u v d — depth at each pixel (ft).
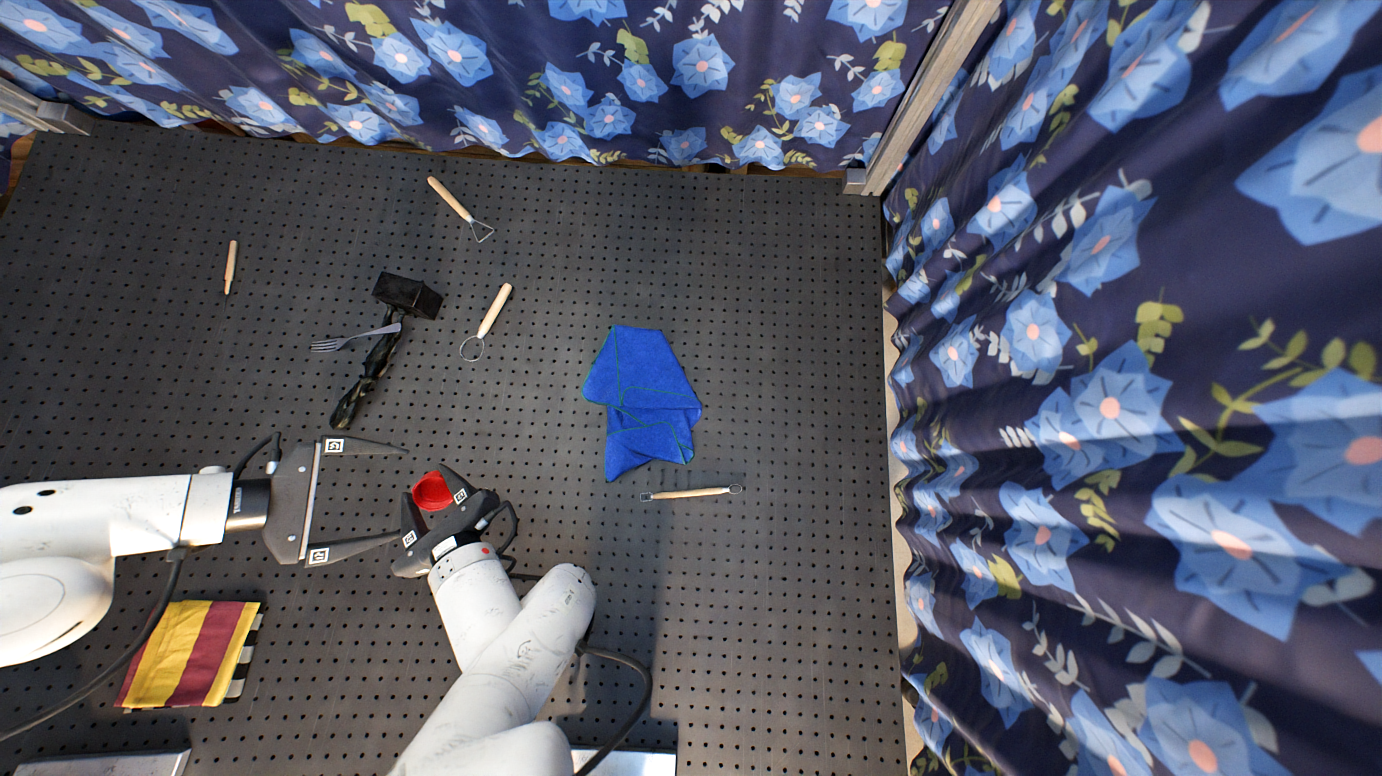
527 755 1.120
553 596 1.757
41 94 3.269
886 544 2.734
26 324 3.016
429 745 1.214
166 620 2.634
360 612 2.652
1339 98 1.019
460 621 1.708
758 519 2.762
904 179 2.925
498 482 2.808
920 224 2.684
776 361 2.984
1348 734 0.993
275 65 2.851
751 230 3.195
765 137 3.082
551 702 2.551
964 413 2.128
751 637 2.621
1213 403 1.156
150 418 2.893
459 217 3.213
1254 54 1.167
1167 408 1.253
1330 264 1.008
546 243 3.167
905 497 2.671
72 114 3.230
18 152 4.357
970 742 2.119
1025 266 1.843
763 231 3.193
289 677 2.586
